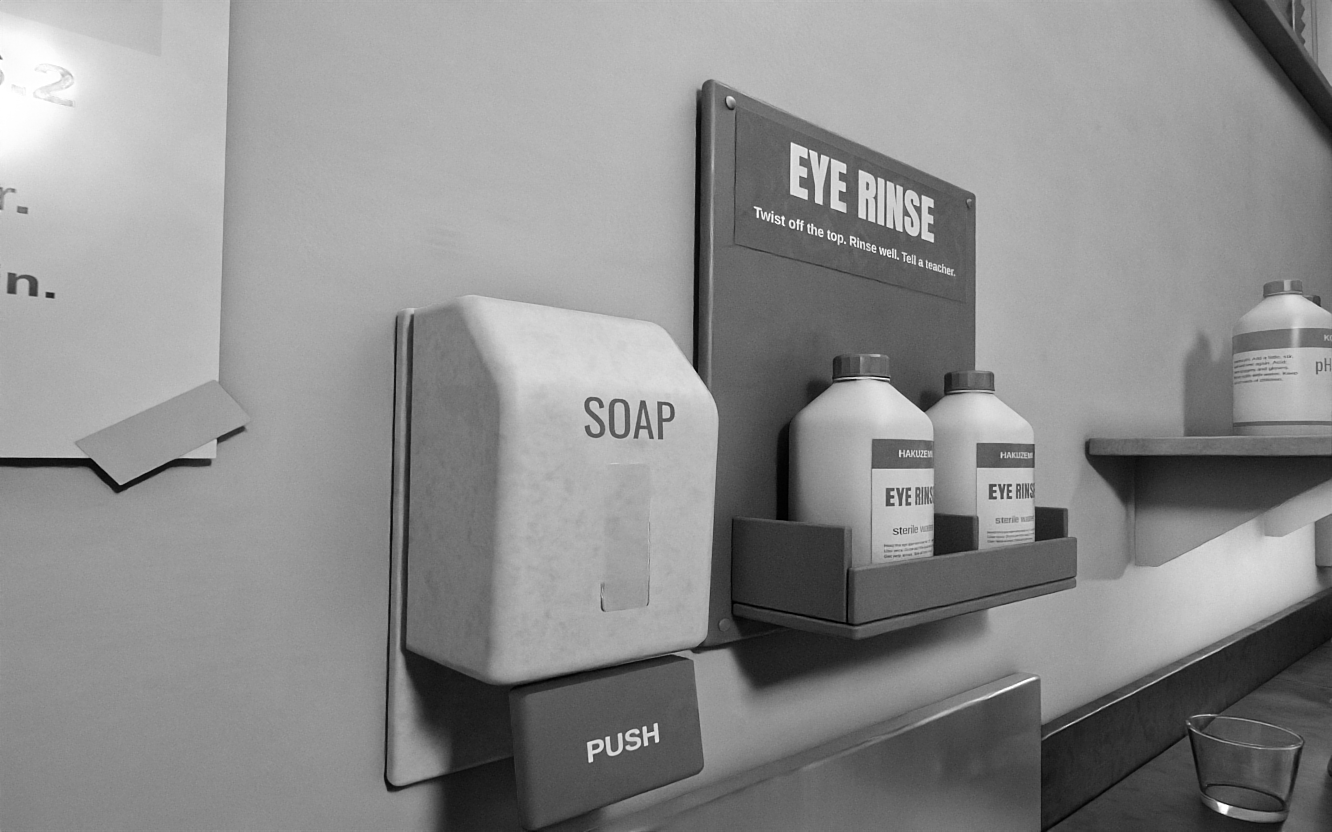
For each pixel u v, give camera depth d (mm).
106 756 281
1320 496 1217
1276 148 1367
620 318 358
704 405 341
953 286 633
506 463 282
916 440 455
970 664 673
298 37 327
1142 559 899
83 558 278
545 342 310
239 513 310
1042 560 539
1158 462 890
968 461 529
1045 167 779
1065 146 809
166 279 289
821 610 417
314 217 330
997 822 653
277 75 321
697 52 474
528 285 396
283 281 322
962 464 531
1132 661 911
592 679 308
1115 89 898
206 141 298
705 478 341
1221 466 846
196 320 295
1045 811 715
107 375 277
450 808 366
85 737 278
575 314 338
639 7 445
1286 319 867
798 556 429
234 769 308
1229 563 1160
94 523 280
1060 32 805
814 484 460
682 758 327
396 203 353
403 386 344
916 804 576
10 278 260
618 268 433
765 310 488
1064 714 792
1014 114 738
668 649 333
